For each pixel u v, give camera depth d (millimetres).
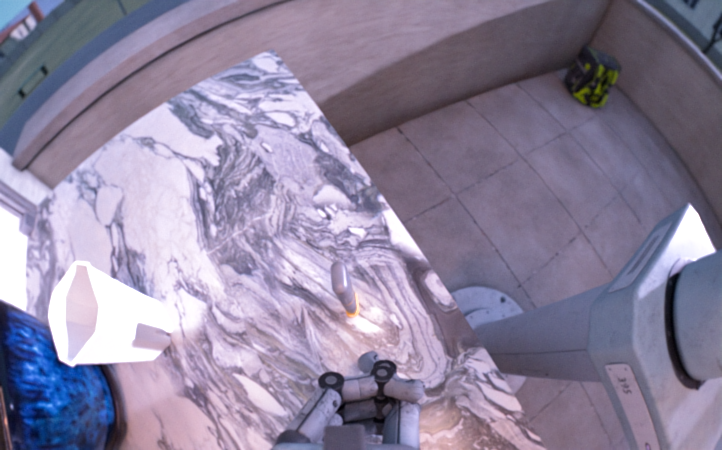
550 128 1465
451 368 309
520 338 547
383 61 1129
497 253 1173
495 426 278
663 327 185
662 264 211
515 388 912
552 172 1337
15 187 441
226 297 344
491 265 1150
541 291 1100
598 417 862
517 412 283
